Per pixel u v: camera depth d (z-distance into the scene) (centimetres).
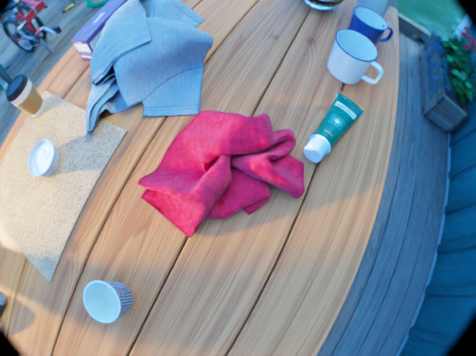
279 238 36.2
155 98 43.3
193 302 33.0
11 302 30.1
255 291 33.7
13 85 33.9
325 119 40.1
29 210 36.4
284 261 35.1
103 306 30.4
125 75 39.0
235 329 31.7
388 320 94.1
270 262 35.0
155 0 39.7
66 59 49.1
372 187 38.6
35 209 36.6
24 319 29.3
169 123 42.3
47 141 38.2
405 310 95.0
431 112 123.4
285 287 33.8
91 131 41.6
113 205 38.0
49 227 35.6
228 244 35.9
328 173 39.4
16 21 109.1
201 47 40.9
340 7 55.4
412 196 115.4
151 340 30.7
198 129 40.1
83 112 43.0
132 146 40.9
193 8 54.0
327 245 35.7
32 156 37.3
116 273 34.1
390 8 58.3
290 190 35.6
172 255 35.3
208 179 33.8
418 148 125.1
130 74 39.4
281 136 37.5
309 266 34.8
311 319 32.0
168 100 43.4
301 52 48.1
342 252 35.3
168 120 42.5
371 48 40.5
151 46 37.8
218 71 46.0
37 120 42.9
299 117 42.7
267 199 36.7
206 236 36.3
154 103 43.1
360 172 39.5
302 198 38.3
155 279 34.0
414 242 107.1
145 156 40.3
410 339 85.7
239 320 32.2
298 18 52.3
